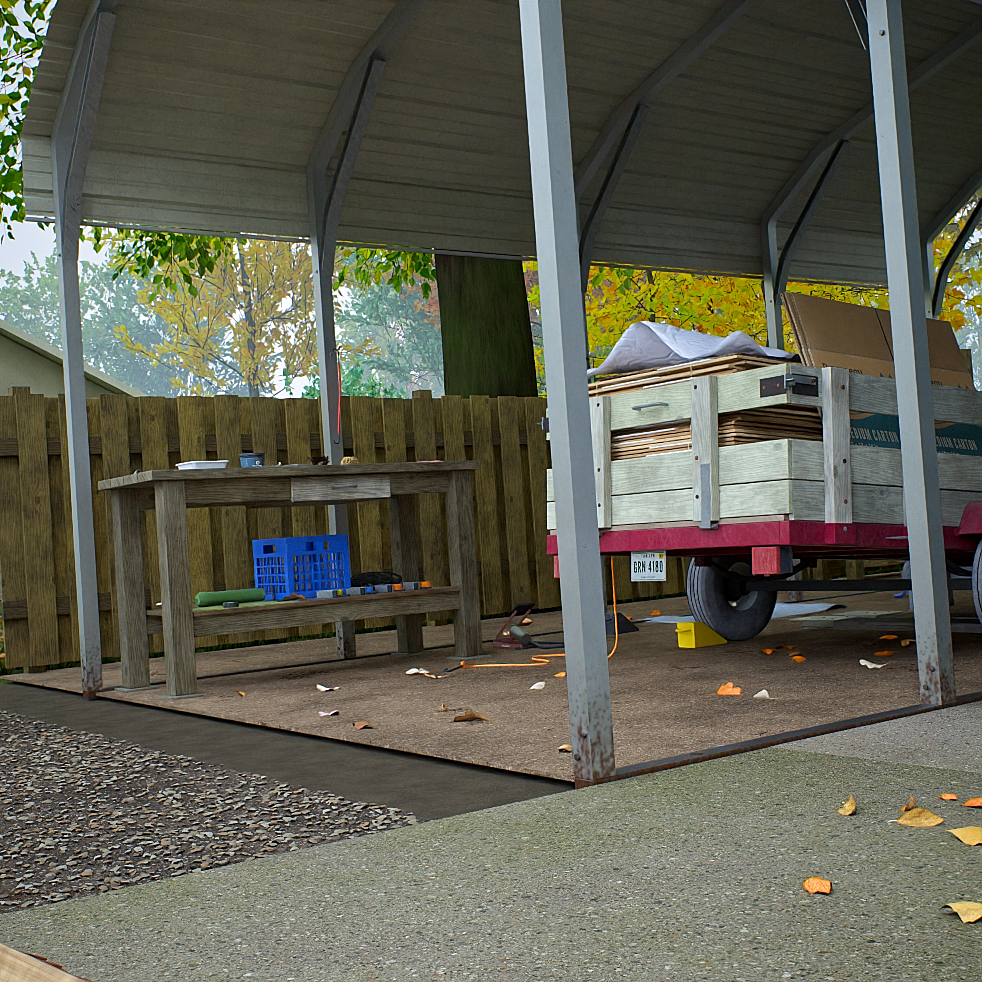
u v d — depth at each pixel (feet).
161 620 17.914
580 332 9.291
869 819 7.547
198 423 23.209
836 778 8.755
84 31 16.758
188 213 19.135
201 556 23.080
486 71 20.135
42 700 18.142
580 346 9.282
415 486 18.634
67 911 6.757
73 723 15.342
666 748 10.328
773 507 13.565
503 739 11.331
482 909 6.280
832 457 13.653
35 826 9.078
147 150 18.859
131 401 22.721
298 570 19.249
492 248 22.270
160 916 6.544
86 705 17.142
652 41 20.350
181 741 13.269
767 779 8.878
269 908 6.553
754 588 18.448
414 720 12.884
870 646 16.776
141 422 22.610
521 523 27.156
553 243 9.222
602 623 9.234
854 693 12.653
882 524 14.236
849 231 27.733
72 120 17.718
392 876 7.009
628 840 7.443
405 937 5.924
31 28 40.631
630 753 10.216
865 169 26.296
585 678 9.118
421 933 5.967
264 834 8.326
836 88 23.086
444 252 21.692
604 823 7.907
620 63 20.778
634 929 5.810
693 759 9.647
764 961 5.280
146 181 18.796
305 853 7.667
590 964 5.388
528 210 22.788
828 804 8.002
